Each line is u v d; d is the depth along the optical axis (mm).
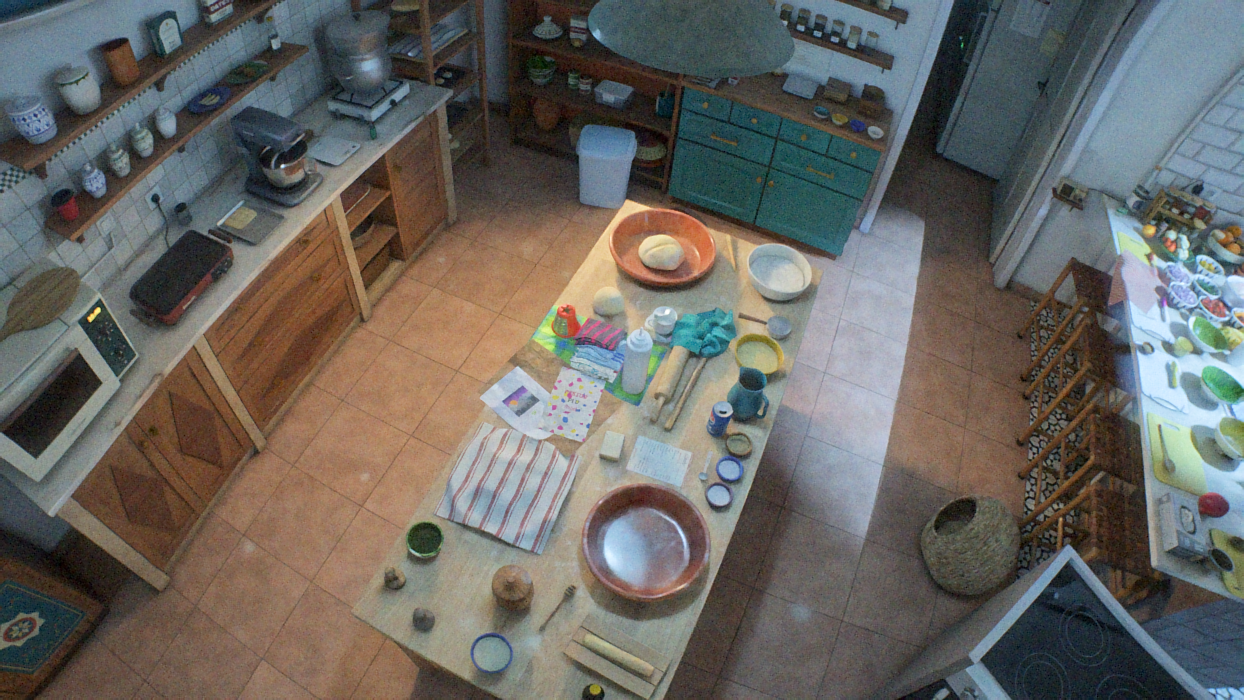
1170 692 1575
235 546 2567
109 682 2098
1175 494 1822
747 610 2580
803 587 2648
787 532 2807
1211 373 2203
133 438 2045
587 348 2261
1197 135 2615
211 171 2683
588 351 2249
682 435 2112
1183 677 1582
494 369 3258
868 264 3894
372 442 2958
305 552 2595
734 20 1032
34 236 1893
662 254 2505
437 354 3292
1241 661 1938
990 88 4094
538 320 3465
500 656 1613
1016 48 3787
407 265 3634
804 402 3241
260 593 2451
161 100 2236
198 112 2342
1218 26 2334
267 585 2478
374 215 3374
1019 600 1752
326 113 3079
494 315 3469
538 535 1862
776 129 3381
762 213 3807
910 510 2887
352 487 2809
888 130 3275
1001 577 2439
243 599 2422
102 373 1876
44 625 1952
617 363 2231
